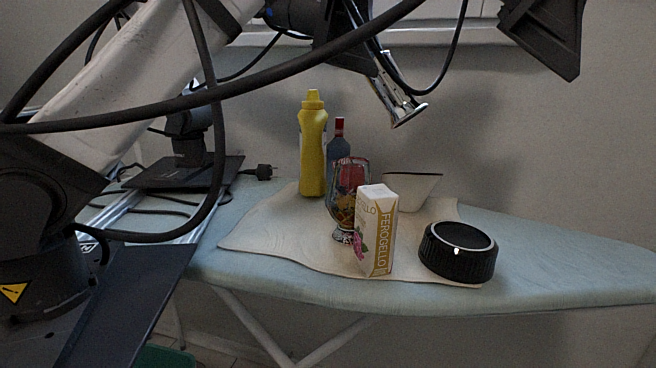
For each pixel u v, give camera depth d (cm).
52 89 101.2
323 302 32.9
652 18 54.1
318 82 75.1
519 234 44.6
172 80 23.2
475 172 72.3
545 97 62.9
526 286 33.9
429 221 47.9
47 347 21.8
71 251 25.1
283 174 87.7
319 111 52.6
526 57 61.3
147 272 31.4
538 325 82.1
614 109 60.3
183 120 55.2
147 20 21.3
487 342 88.6
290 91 78.0
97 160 22.1
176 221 47.3
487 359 90.8
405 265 37.1
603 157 63.8
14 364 20.5
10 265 21.9
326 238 42.8
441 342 93.4
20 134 17.7
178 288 120.7
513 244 42.0
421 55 66.6
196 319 124.7
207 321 123.1
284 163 86.2
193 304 121.7
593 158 64.4
